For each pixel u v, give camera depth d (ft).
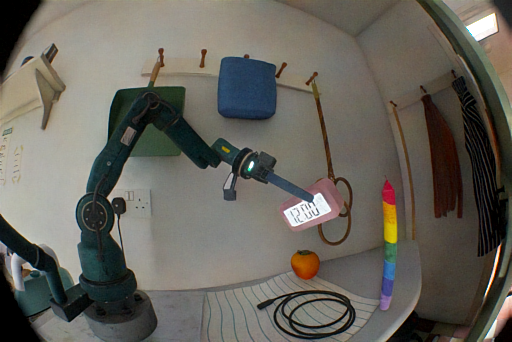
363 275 1.170
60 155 1.017
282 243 1.934
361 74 3.472
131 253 1.279
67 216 0.981
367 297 0.843
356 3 2.687
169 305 0.840
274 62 2.400
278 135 2.173
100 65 1.326
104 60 1.353
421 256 2.623
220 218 1.726
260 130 2.086
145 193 1.432
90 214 0.498
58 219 0.898
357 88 3.210
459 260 1.668
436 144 2.221
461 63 1.404
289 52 2.588
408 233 3.073
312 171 2.278
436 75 2.127
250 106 1.661
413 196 2.830
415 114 2.874
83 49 1.149
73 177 1.096
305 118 2.405
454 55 1.489
